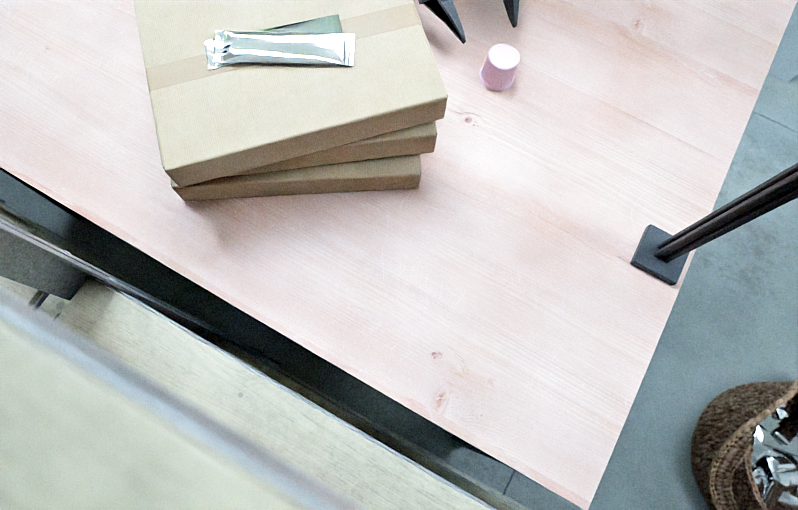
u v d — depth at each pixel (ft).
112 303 1.562
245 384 1.506
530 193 2.209
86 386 0.365
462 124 2.296
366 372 1.967
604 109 2.345
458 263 2.106
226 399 1.492
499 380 1.974
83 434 0.355
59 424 0.357
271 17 1.850
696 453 4.204
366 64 1.791
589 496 1.863
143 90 2.293
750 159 5.150
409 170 2.047
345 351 1.987
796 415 4.287
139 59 2.340
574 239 2.154
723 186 5.050
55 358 0.375
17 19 2.382
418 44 1.812
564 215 2.184
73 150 2.196
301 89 1.764
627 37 2.469
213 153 1.700
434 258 2.109
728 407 4.102
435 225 2.151
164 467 0.351
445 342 2.010
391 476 1.446
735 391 4.258
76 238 4.671
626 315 2.066
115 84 2.298
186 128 1.725
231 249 2.091
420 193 2.191
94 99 2.272
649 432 4.342
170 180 2.170
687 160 2.283
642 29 2.487
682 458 4.289
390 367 1.975
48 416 0.358
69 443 0.353
